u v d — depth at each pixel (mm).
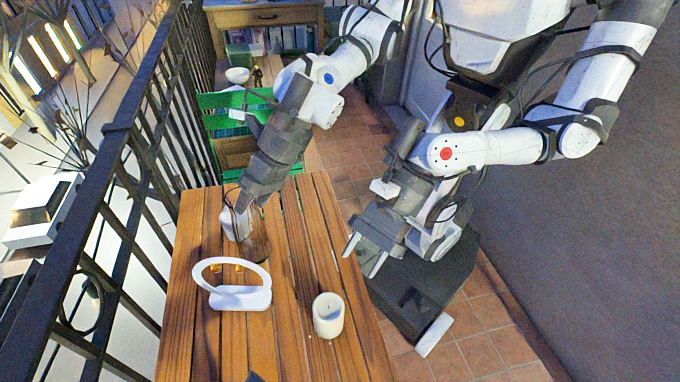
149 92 862
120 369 519
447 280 1351
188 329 640
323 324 579
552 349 1307
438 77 2172
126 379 548
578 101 544
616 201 965
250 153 1610
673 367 886
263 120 1324
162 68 1030
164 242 811
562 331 1242
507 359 1282
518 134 559
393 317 1289
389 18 644
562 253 1184
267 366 594
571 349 1214
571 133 524
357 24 626
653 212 873
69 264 425
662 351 907
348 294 701
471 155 517
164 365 592
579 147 540
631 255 947
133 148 714
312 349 617
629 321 984
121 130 657
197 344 620
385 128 2501
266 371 587
